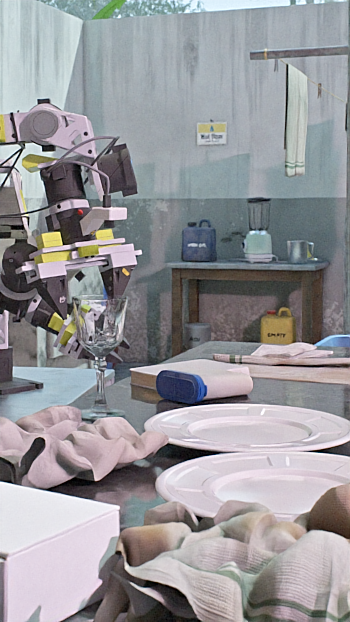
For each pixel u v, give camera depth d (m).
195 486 0.997
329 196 6.133
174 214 6.491
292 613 0.630
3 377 1.908
